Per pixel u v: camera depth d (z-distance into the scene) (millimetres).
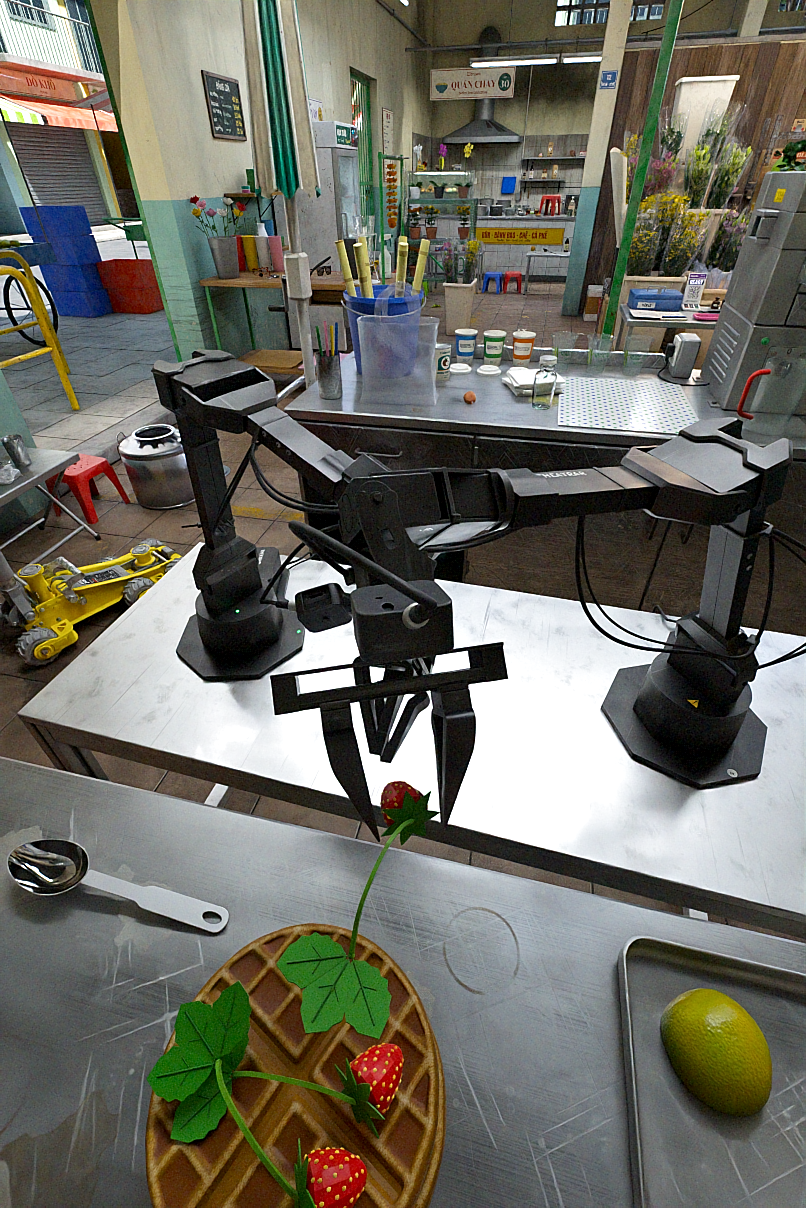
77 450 3140
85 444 3210
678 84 4174
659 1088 372
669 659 721
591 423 1506
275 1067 331
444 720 331
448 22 8591
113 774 1542
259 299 4593
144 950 445
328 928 390
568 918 461
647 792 663
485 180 9705
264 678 819
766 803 650
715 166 4056
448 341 5550
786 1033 395
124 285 6149
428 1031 343
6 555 2447
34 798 555
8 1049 395
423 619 218
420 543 408
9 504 2601
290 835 522
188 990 423
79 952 444
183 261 3600
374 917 463
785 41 4831
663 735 704
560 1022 405
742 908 578
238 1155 302
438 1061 346
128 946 447
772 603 1654
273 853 508
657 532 1598
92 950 445
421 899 474
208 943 448
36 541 2540
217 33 3596
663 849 607
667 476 425
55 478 2578
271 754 711
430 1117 311
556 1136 357
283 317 5059
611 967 433
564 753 709
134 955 442
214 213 3657
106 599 2044
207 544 766
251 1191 290
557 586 1800
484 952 442
